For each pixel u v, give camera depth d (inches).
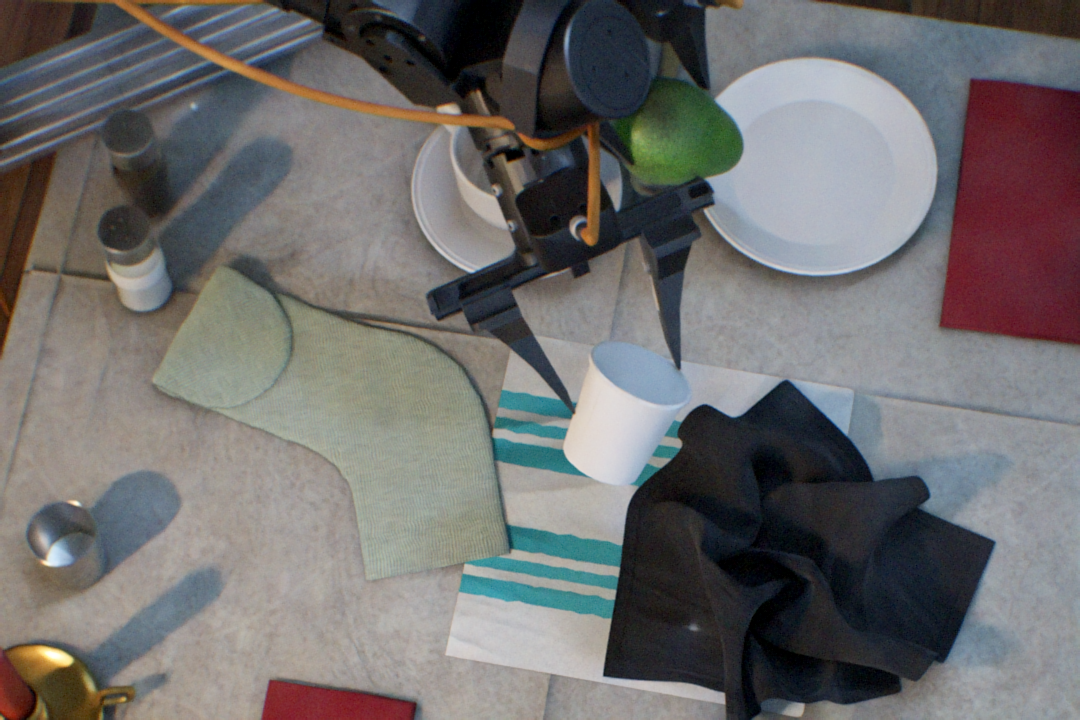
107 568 63.19
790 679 62.16
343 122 67.78
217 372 64.77
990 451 64.73
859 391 65.26
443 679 62.32
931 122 68.09
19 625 62.62
